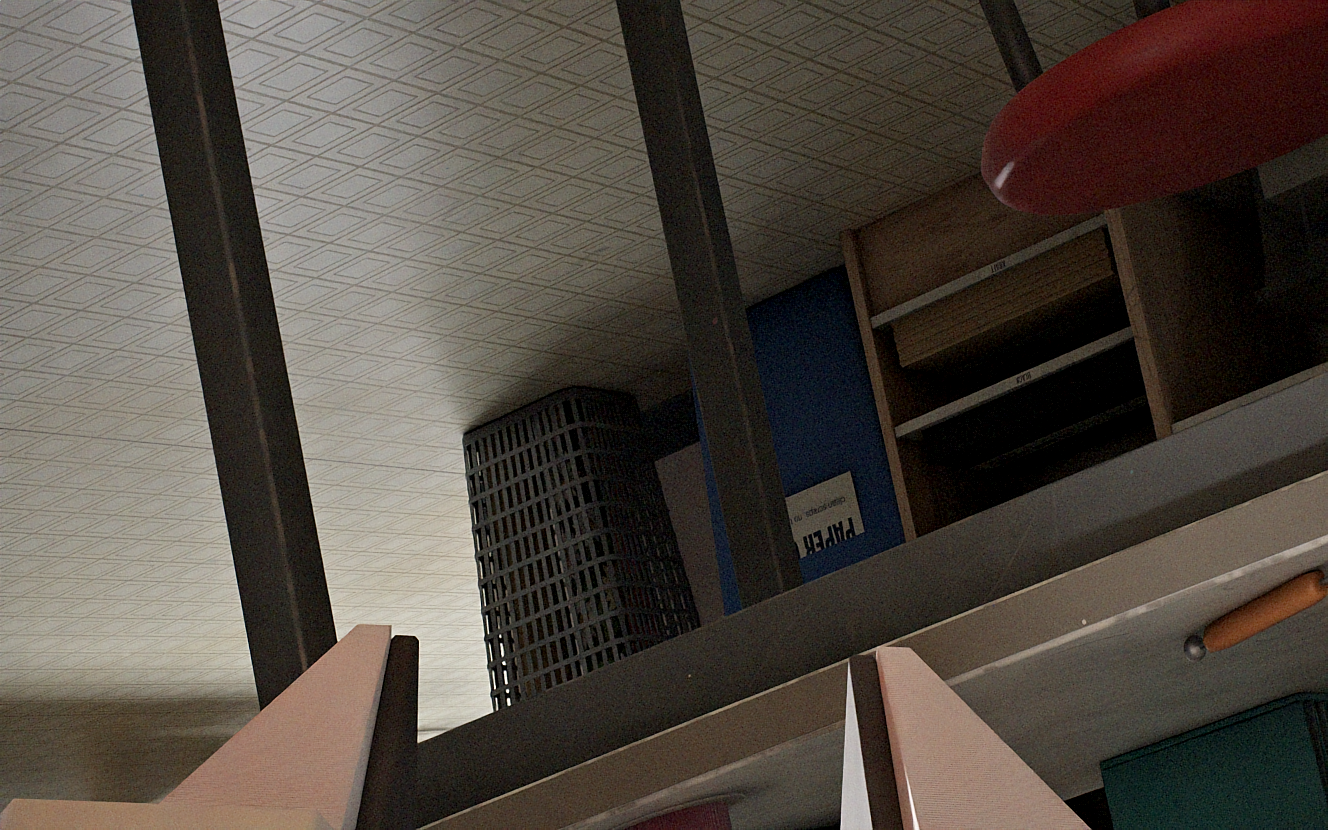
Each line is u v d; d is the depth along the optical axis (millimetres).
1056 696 1804
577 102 3336
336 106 3144
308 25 2930
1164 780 2211
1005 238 3994
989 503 4250
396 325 3903
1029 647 1610
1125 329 3893
